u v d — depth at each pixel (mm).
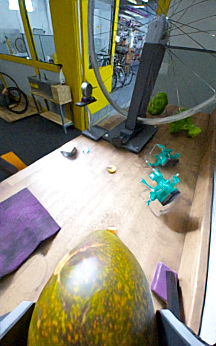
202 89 1108
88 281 59
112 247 80
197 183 460
